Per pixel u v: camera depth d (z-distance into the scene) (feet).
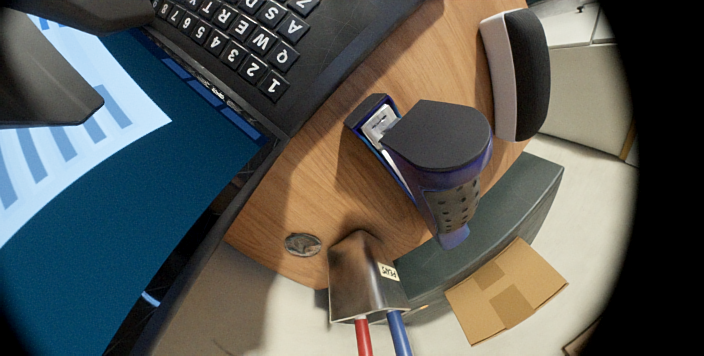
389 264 0.420
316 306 0.762
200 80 0.255
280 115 0.333
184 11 0.219
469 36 0.213
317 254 0.618
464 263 0.409
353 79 0.330
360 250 0.435
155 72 0.183
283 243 0.599
